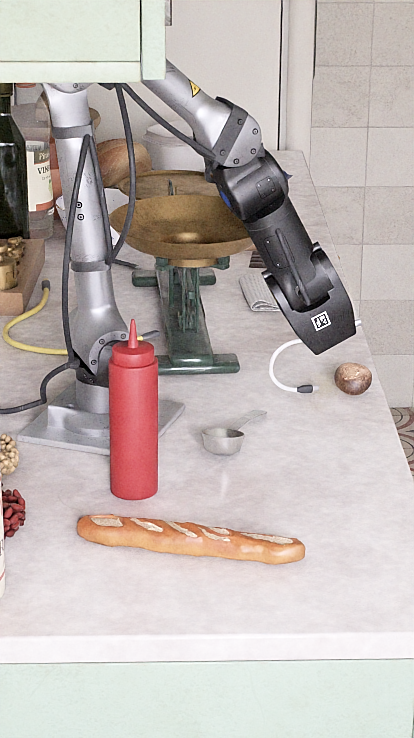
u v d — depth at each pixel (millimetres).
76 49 1335
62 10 1322
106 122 3263
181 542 1691
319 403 2071
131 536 1705
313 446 1952
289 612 1598
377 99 3899
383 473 1886
